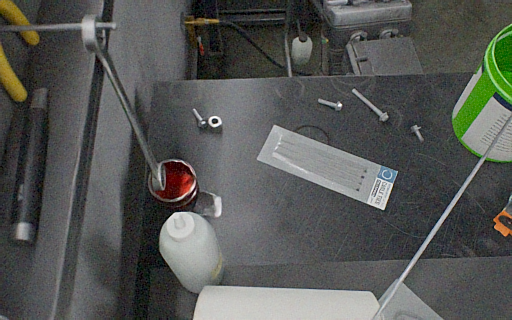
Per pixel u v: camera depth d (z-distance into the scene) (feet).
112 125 2.693
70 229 1.221
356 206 2.777
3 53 1.289
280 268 2.600
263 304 1.953
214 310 1.917
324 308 1.939
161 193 2.806
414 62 4.070
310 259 2.635
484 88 2.562
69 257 1.208
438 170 2.880
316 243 2.676
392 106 3.093
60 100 1.458
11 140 1.395
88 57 1.534
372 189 2.819
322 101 3.080
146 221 2.742
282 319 1.882
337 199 2.797
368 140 2.978
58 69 1.512
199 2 7.264
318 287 2.552
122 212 2.841
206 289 2.074
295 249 2.661
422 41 6.889
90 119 1.398
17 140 1.394
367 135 2.994
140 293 2.555
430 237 1.984
